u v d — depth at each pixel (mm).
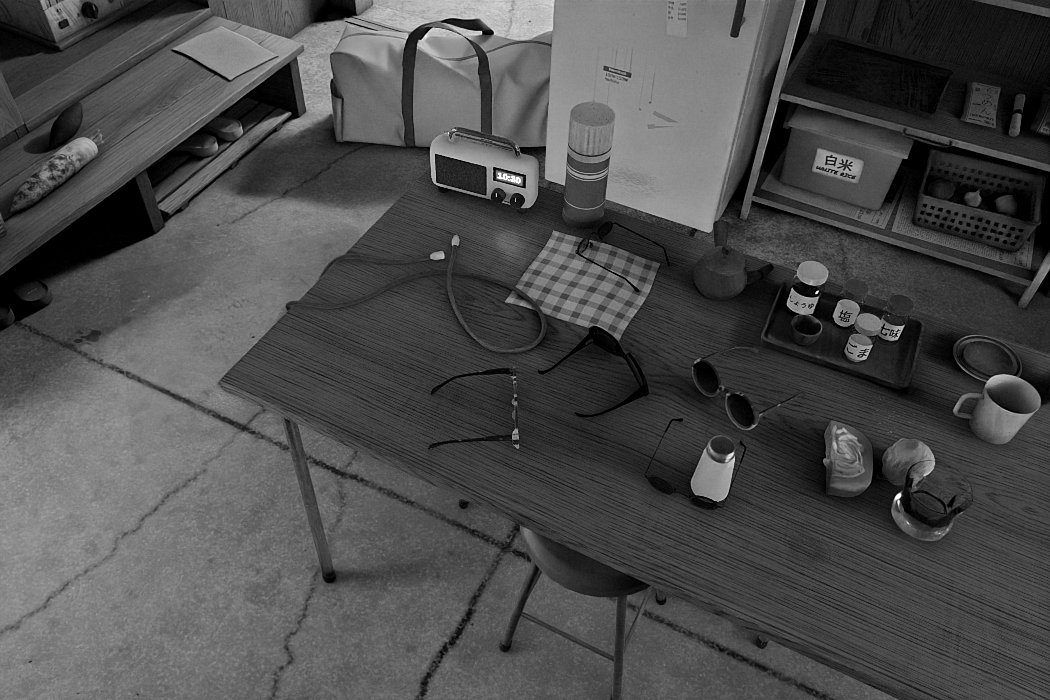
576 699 1856
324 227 2836
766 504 1356
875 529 1332
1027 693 1174
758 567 1285
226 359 2455
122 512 2127
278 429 2300
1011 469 1412
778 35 2621
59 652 1898
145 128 2722
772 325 1601
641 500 1355
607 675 1891
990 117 2480
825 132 2684
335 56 2969
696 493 1353
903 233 2729
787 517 1342
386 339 1564
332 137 3162
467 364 1530
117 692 1845
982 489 1385
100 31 3035
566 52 2608
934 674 1187
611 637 1948
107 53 2942
